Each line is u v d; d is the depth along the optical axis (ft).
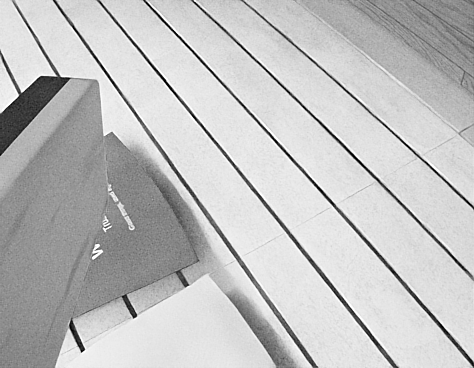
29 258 0.170
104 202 0.256
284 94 3.879
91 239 0.240
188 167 3.610
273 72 4.030
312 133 3.629
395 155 3.423
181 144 3.739
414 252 3.009
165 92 4.069
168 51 4.349
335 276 2.999
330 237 3.148
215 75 4.159
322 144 3.561
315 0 4.450
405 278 2.927
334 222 3.203
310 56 4.088
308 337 2.819
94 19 4.769
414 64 3.851
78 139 0.207
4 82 4.435
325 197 3.363
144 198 3.321
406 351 2.693
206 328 2.766
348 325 2.823
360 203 3.253
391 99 3.708
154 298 3.084
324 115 3.708
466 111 3.526
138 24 4.625
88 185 0.227
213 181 3.512
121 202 3.317
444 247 3.041
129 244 3.137
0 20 5.005
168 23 4.589
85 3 4.945
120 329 2.857
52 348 0.201
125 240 3.147
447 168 3.306
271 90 3.922
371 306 2.864
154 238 3.152
